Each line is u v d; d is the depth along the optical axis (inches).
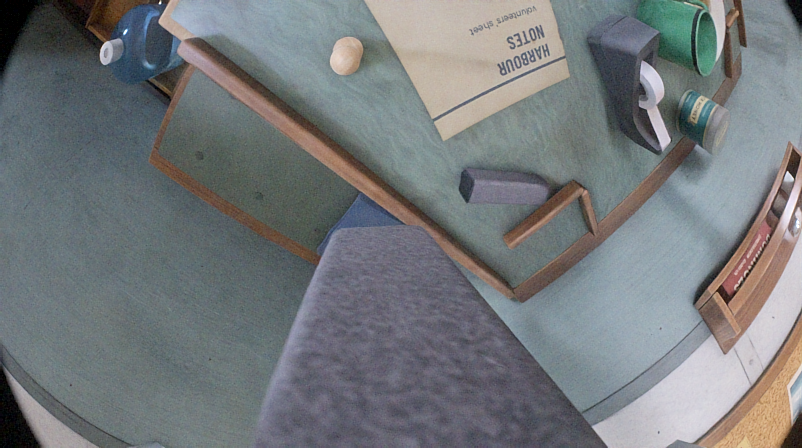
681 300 10.73
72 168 9.24
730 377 5.35
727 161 10.35
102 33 12.13
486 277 13.85
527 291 18.13
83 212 9.72
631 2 6.38
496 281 14.38
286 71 6.87
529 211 12.86
